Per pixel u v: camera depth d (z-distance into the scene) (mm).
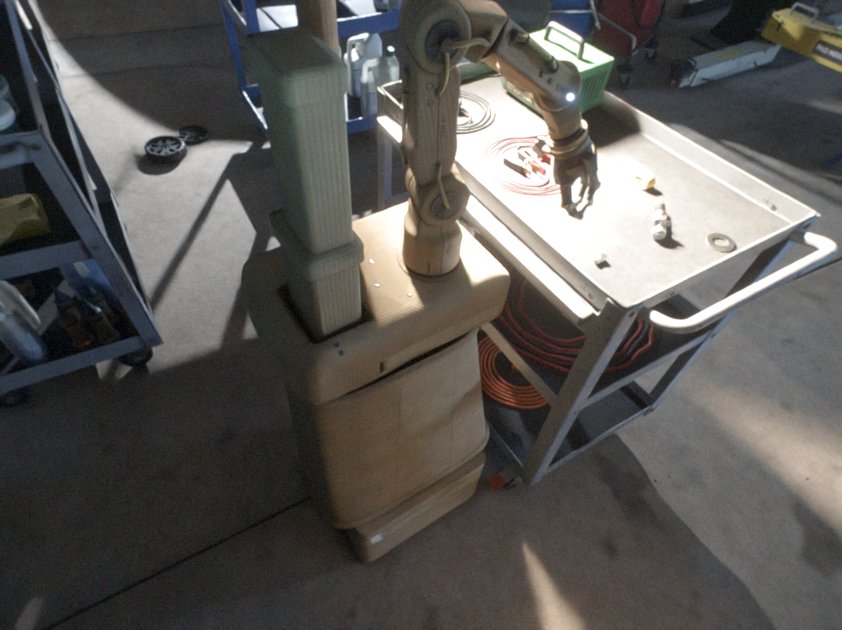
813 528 1601
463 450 1380
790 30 2774
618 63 3415
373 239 982
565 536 1536
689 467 1694
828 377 1941
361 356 853
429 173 775
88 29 3318
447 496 1441
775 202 1136
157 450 1648
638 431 1763
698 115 3045
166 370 1831
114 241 2020
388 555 1479
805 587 1500
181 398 1764
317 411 941
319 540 1496
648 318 923
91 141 2633
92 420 1705
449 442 1290
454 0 629
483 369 1723
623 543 1535
